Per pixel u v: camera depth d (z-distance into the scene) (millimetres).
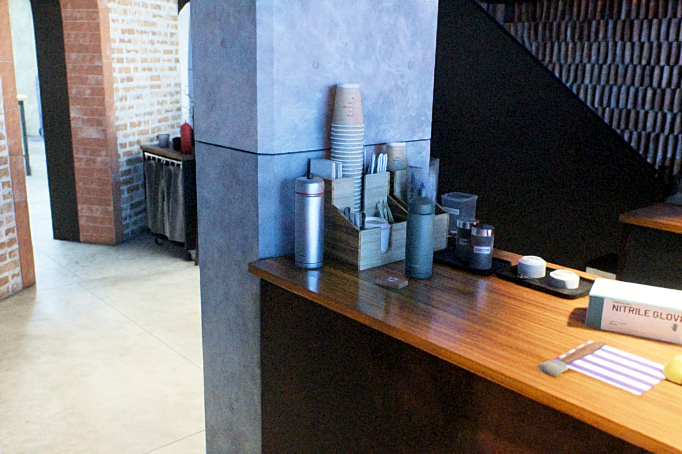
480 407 1261
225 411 2099
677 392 1113
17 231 4165
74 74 4985
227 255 1941
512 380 1157
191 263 4855
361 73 1885
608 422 1030
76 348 3433
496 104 3968
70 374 3157
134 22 5285
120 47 5119
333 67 1813
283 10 1669
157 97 5727
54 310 3926
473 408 1275
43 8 4906
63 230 5346
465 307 1473
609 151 3487
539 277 1674
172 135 6046
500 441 1237
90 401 2918
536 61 3717
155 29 5613
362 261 1708
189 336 3607
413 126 2074
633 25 5516
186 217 4746
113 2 4980
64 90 5038
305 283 1606
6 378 3105
